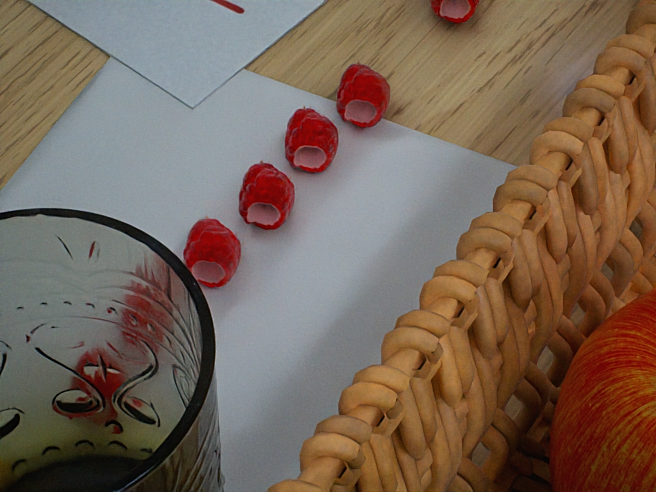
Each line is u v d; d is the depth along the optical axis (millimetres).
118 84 578
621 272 497
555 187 451
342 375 506
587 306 486
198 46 585
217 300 524
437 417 433
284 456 491
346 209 543
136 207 546
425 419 421
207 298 524
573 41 582
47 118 570
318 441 394
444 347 424
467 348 430
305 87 574
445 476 438
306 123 542
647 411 410
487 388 446
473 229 427
